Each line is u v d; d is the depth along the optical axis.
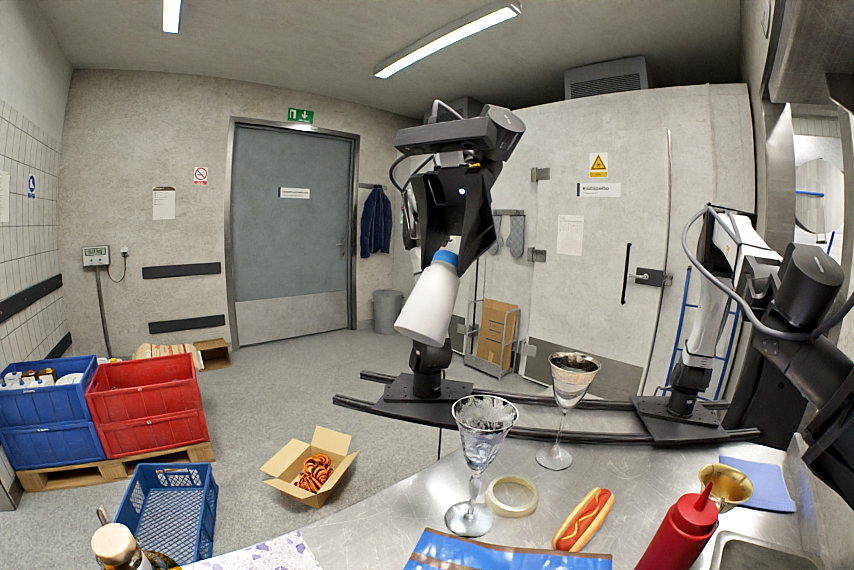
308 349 3.168
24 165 1.018
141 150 2.072
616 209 1.972
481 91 3.042
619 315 2.003
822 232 0.949
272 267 3.173
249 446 1.581
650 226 1.801
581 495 0.413
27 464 0.645
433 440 1.833
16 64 0.664
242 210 2.880
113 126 1.845
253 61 2.232
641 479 0.421
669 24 1.356
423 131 0.362
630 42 1.698
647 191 1.791
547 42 1.955
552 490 0.434
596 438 0.538
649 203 1.790
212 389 2.133
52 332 1.437
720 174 1.465
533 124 2.490
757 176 1.290
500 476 0.457
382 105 3.564
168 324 2.420
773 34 0.551
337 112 3.328
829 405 0.123
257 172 2.922
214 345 2.505
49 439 0.763
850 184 0.271
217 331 2.775
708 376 0.479
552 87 2.735
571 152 2.180
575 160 2.165
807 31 0.071
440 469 0.500
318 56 2.297
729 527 0.260
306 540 0.327
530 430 0.586
